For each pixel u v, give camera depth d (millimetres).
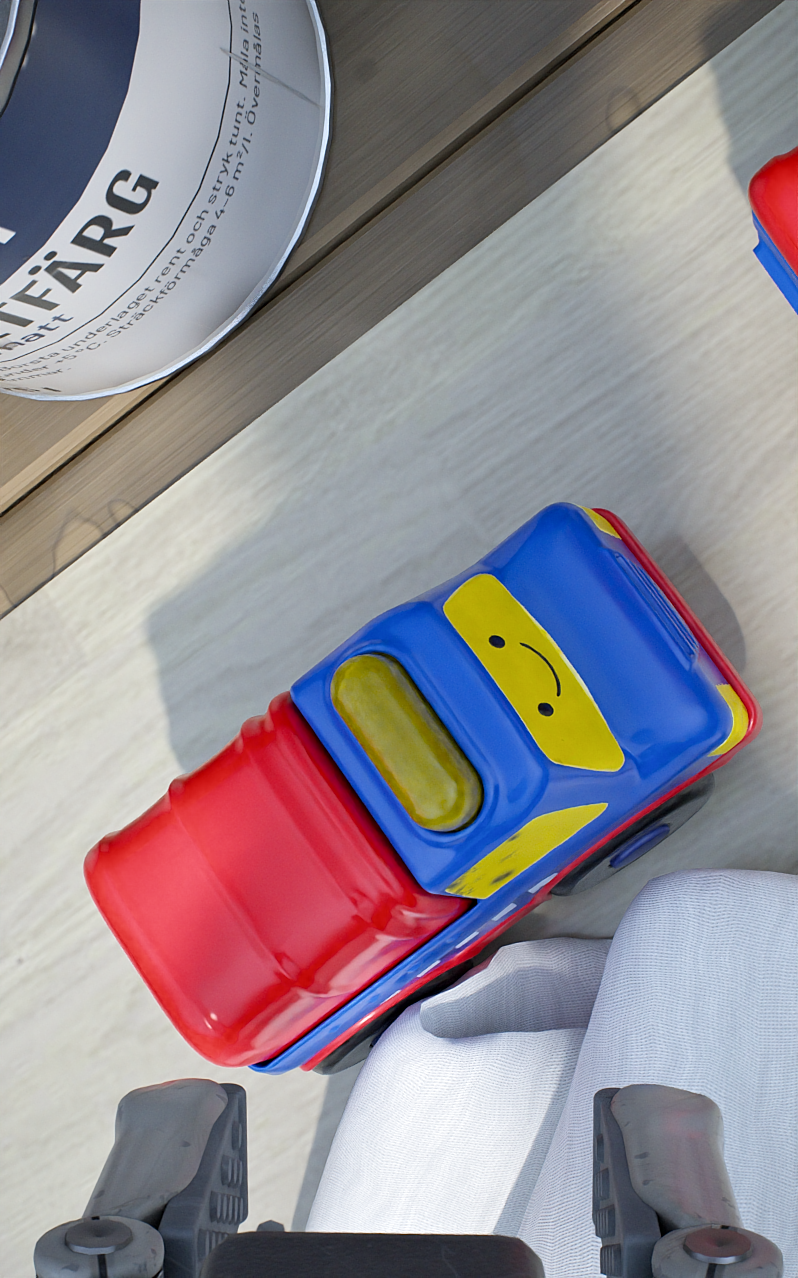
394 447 468
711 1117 267
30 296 421
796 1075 407
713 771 445
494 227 465
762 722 421
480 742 379
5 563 499
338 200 476
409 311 467
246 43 441
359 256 474
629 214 453
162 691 484
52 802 491
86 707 489
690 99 449
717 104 447
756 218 388
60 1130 489
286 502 475
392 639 384
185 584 482
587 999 443
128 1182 252
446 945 408
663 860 448
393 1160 429
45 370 461
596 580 400
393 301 471
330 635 471
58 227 408
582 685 397
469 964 444
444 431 464
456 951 428
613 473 453
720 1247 236
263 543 477
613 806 397
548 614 399
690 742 395
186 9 419
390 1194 432
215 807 393
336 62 476
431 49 470
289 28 460
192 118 426
